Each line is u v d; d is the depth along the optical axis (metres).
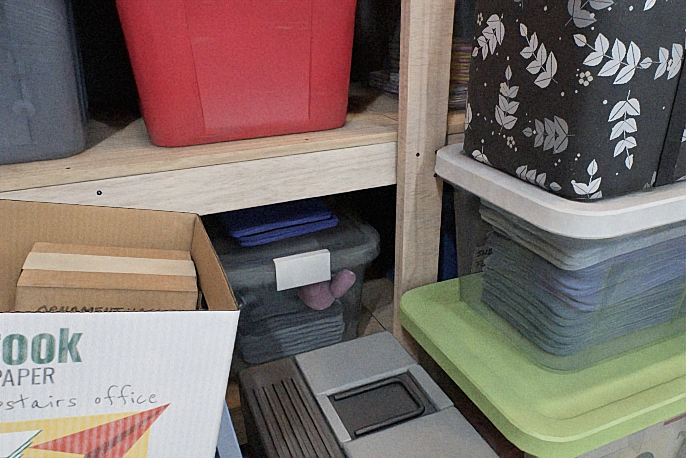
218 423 0.588
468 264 1.323
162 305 0.667
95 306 0.638
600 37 0.667
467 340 0.986
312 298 1.196
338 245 1.823
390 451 0.828
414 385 0.984
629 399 0.823
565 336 0.910
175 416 0.562
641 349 0.954
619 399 0.840
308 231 1.205
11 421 0.495
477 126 0.902
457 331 1.013
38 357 0.482
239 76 0.943
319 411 0.910
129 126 1.113
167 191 0.907
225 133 0.974
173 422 0.564
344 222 1.799
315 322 1.276
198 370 0.552
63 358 0.491
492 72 0.842
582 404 0.831
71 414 0.515
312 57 0.975
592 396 0.847
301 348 1.284
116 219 0.747
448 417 0.891
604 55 0.673
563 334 0.900
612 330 0.952
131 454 0.558
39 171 0.838
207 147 0.953
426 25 0.940
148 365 0.528
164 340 0.524
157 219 0.769
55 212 0.713
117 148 0.956
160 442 0.567
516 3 0.771
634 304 0.942
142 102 0.929
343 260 1.736
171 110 0.919
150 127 0.943
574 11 0.682
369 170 1.046
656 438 0.969
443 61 0.979
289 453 0.827
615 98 0.696
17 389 0.486
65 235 0.728
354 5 0.976
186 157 0.898
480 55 0.864
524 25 0.763
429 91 0.990
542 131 0.770
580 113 0.709
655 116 0.735
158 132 0.938
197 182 0.921
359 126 1.081
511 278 0.992
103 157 0.904
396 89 1.431
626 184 0.764
